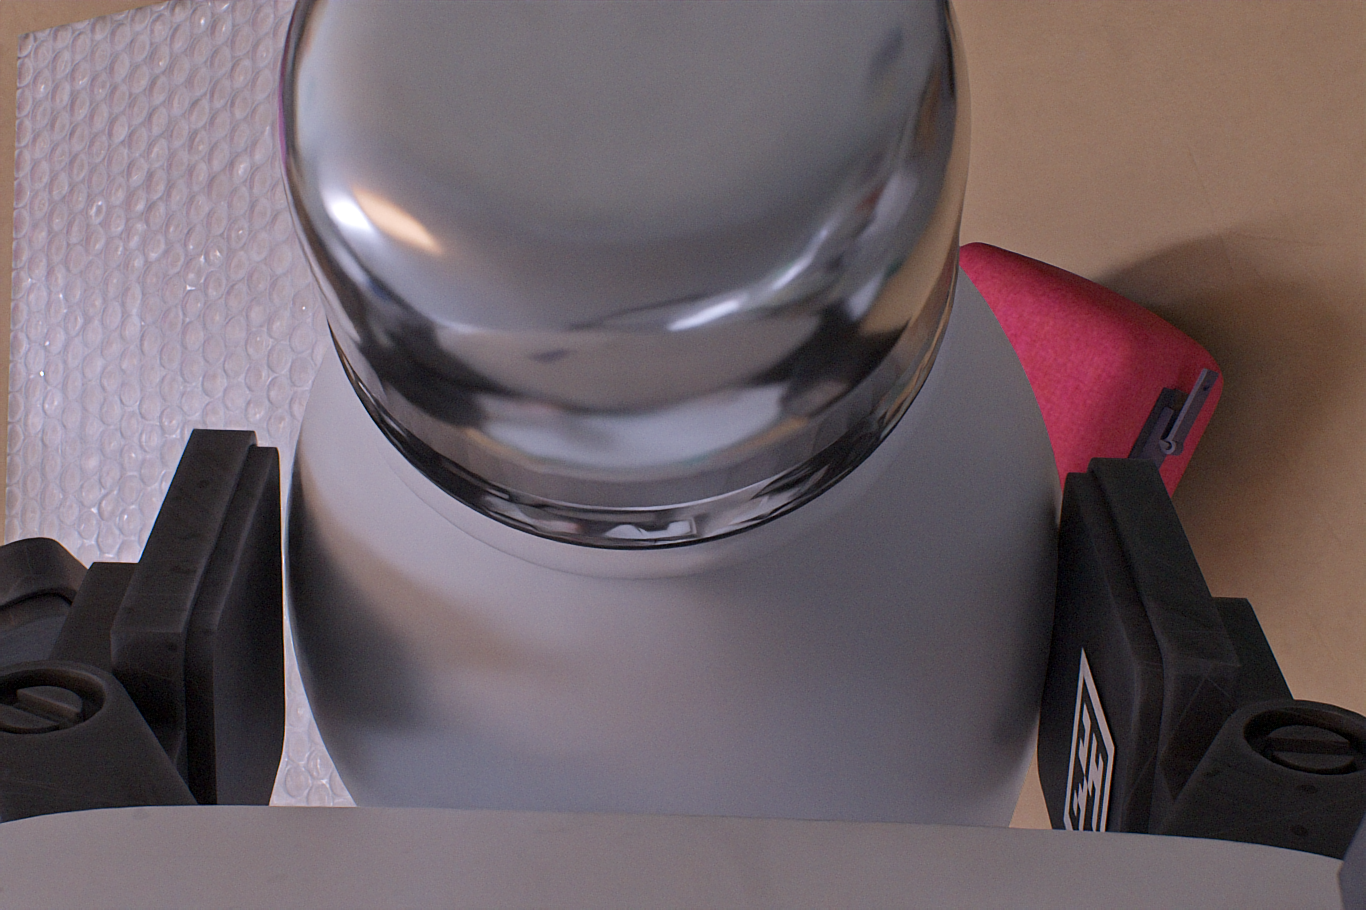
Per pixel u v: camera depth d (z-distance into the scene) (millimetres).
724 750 204
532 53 155
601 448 159
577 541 176
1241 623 216
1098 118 689
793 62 154
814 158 152
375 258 154
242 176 856
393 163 154
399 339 157
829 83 154
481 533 181
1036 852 159
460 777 215
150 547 203
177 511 209
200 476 216
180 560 202
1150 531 212
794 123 153
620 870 154
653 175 152
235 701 206
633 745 203
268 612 224
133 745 181
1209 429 663
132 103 887
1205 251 669
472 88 155
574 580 190
